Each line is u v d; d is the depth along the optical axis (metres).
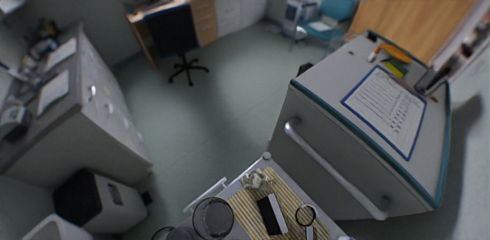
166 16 1.110
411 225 0.330
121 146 0.871
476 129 0.270
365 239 0.473
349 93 0.387
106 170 0.889
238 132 1.487
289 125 0.411
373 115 0.346
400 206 0.294
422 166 0.270
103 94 1.014
